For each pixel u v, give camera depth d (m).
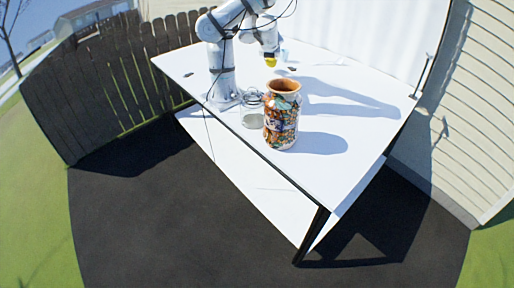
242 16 0.650
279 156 0.729
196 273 1.193
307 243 0.866
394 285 1.062
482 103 0.866
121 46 1.650
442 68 1.027
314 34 1.643
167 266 1.211
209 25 0.654
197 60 1.441
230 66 0.865
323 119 0.886
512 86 0.604
